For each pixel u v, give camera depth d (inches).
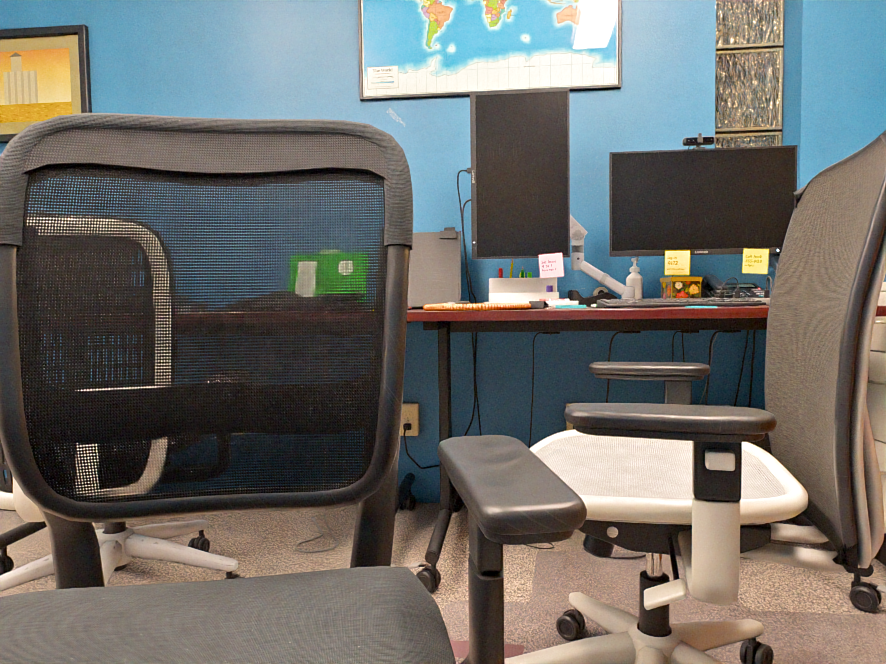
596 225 88.67
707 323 71.92
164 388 28.33
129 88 94.48
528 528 17.16
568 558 72.31
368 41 90.19
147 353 28.30
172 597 25.00
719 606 60.50
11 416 26.32
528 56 88.05
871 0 83.47
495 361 91.17
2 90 96.23
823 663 50.81
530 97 79.07
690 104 86.50
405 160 30.98
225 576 68.73
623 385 89.51
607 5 86.60
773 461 42.23
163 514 29.08
